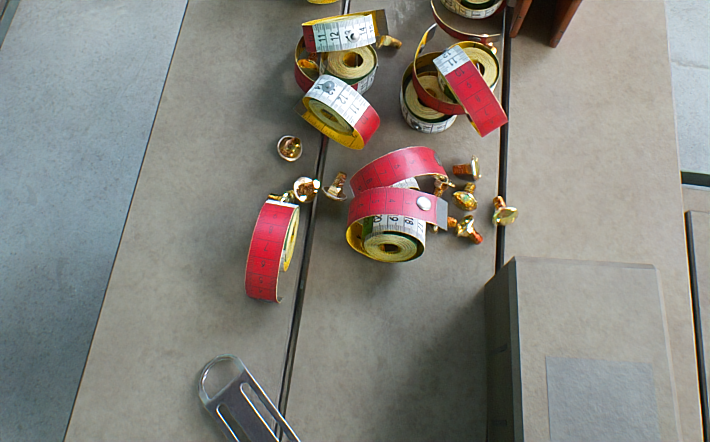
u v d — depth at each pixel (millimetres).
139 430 453
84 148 1442
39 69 1524
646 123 552
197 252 505
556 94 563
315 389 464
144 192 525
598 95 563
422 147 489
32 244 1352
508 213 503
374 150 541
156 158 538
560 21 555
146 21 1582
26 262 1336
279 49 582
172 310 487
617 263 417
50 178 1412
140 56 1541
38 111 1479
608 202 523
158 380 467
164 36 1565
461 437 452
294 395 462
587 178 531
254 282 451
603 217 517
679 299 491
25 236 1358
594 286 408
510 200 523
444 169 534
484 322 484
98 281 1321
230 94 563
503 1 582
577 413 377
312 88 504
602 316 400
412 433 453
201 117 554
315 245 507
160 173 532
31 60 1534
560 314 401
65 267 1332
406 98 539
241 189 527
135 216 517
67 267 1332
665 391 383
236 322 484
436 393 463
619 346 393
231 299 491
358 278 497
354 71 541
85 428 453
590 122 552
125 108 1484
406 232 465
